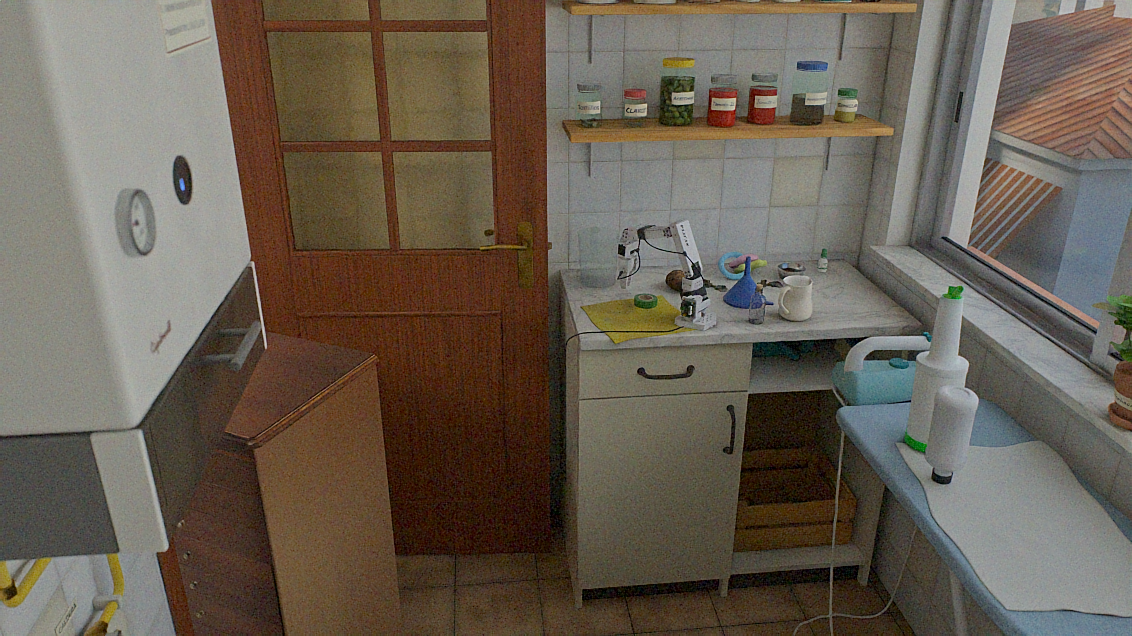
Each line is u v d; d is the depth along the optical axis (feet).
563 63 7.552
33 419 2.418
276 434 5.638
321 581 6.438
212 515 5.959
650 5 6.740
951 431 4.919
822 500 9.027
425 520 8.631
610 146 7.897
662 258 8.402
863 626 7.913
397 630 7.654
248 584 6.094
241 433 5.540
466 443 8.277
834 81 7.882
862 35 7.741
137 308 2.500
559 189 8.007
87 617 4.392
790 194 8.278
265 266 7.505
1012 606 4.178
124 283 2.416
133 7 2.568
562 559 8.771
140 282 2.530
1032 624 4.075
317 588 6.405
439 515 8.610
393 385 8.006
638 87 7.709
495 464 8.381
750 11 6.816
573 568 8.202
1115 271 5.504
